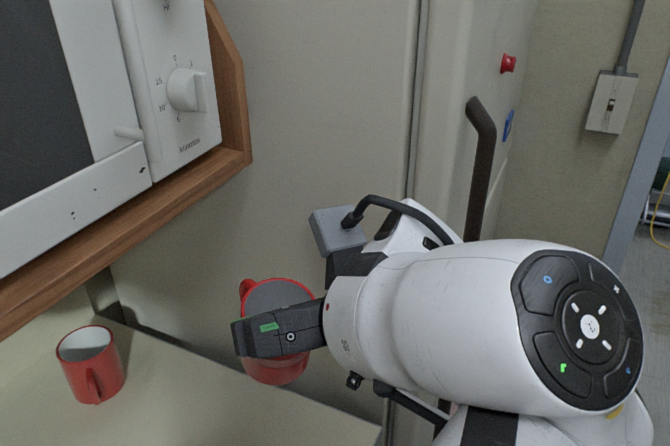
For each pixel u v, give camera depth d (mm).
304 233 690
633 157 1106
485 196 588
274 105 610
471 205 597
